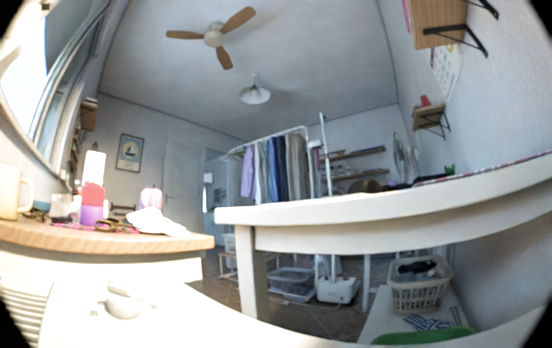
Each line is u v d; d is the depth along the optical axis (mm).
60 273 119
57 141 667
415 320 474
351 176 2937
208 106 2820
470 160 511
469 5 151
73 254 154
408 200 142
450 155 780
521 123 147
